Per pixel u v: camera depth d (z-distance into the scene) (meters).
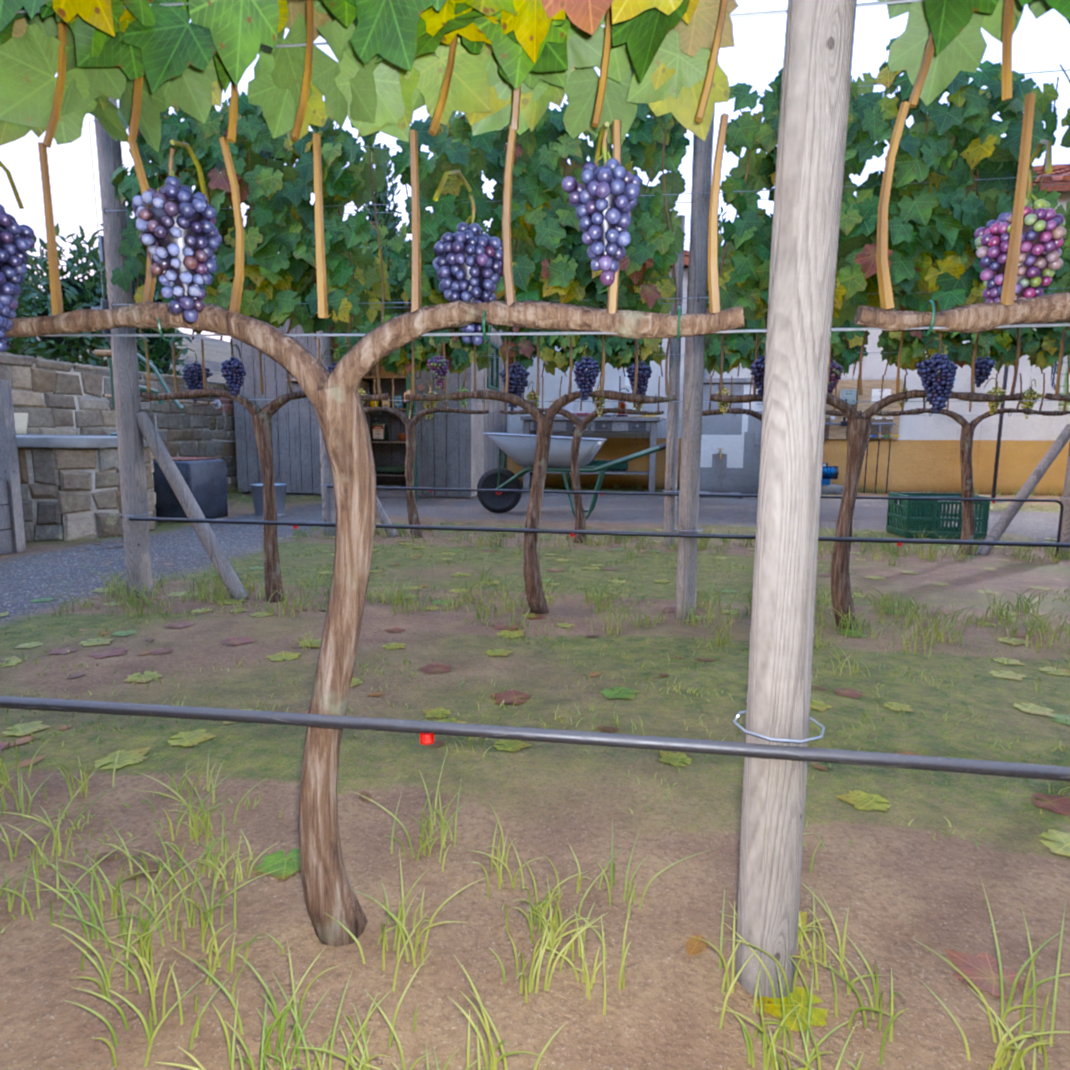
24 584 3.269
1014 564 4.014
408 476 4.727
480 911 1.067
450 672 2.115
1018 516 6.416
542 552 4.205
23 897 1.037
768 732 0.869
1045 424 8.609
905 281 2.406
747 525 5.620
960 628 2.496
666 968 0.960
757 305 2.483
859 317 0.820
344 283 2.675
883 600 3.103
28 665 2.161
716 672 2.140
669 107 0.901
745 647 2.395
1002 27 0.835
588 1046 0.839
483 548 4.362
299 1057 0.814
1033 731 1.749
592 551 4.311
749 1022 0.877
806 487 0.829
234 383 2.777
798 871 0.899
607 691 1.961
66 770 1.503
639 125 2.508
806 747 0.845
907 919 1.066
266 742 1.635
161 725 1.728
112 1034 0.839
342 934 0.995
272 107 0.965
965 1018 0.892
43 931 1.029
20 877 1.150
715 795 1.413
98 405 6.054
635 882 1.139
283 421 7.793
